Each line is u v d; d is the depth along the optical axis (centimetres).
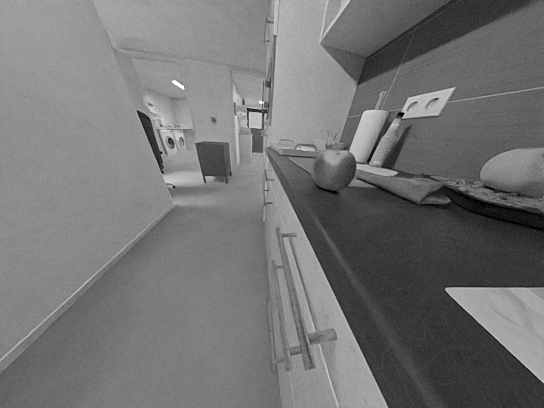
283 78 68.9
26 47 48.0
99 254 76.3
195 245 107.3
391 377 5.5
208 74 208.5
